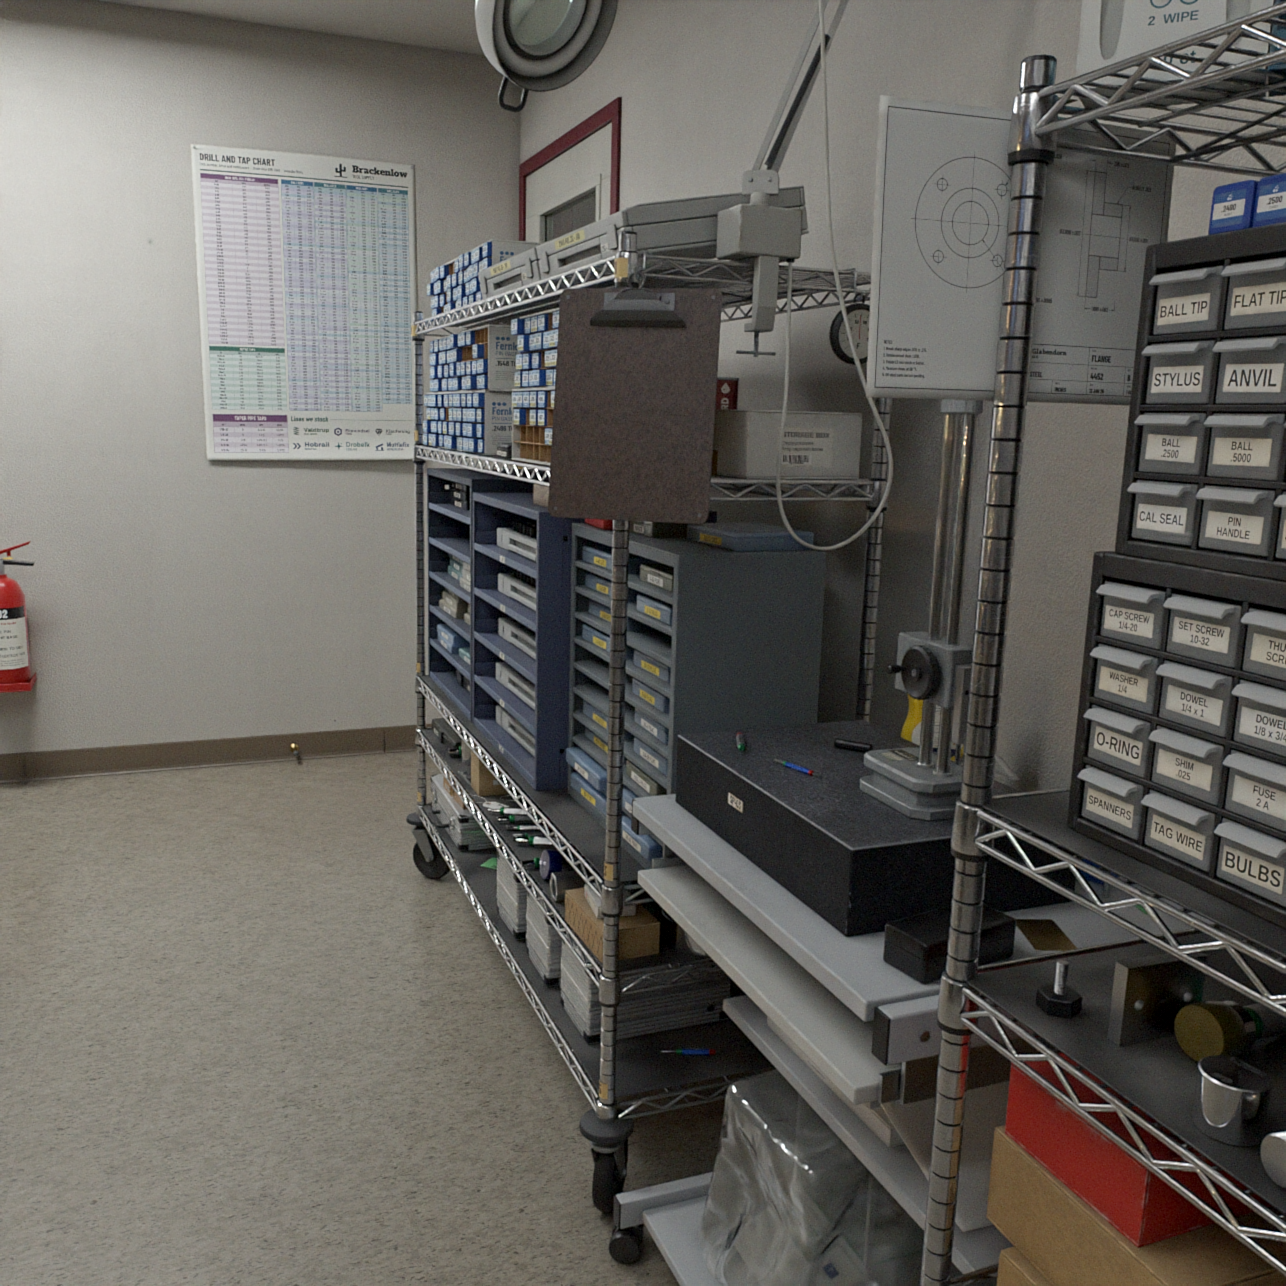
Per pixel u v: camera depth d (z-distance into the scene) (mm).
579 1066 1956
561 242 1906
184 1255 1787
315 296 4047
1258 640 733
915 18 1988
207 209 3872
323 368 4097
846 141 2204
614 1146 1849
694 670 1714
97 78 3690
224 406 4002
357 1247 1814
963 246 885
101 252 3783
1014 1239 987
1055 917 1294
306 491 4156
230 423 4020
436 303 2934
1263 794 734
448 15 3698
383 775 4160
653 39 3038
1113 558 841
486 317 2738
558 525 2137
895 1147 1417
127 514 3955
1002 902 1298
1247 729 743
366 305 4113
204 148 3835
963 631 1938
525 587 2381
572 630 2141
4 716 3931
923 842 1242
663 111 2998
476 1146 2072
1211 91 823
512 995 2613
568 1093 2241
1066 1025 907
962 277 889
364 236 4068
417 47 4020
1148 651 815
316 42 3901
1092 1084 832
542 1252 1814
